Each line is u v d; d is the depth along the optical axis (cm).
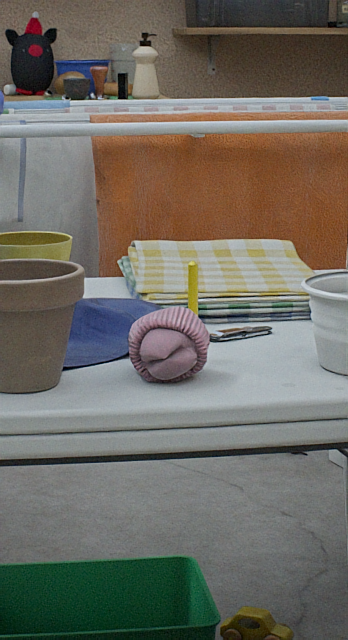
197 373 113.5
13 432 102.3
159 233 170.7
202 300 133.5
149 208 169.4
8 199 168.4
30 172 179.5
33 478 302.2
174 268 149.3
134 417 103.2
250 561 251.8
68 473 305.8
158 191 169.7
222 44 391.7
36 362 106.4
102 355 119.2
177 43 390.0
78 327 123.5
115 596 214.3
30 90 374.2
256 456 316.8
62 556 255.4
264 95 395.2
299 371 113.5
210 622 189.4
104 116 169.3
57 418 102.5
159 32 388.9
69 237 144.2
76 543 262.3
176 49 390.2
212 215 171.4
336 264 174.0
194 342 109.4
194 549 258.6
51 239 147.2
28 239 147.9
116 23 387.0
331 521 272.1
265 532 267.0
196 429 104.3
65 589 213.2
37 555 255.9
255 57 393.4
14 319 104.7
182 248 159.0
